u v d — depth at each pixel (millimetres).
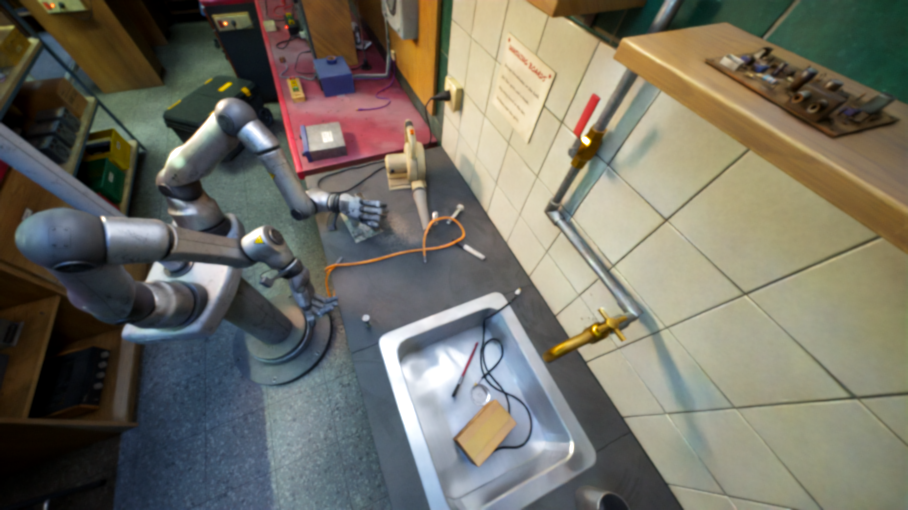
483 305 872
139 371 1520
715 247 424
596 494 580
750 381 436
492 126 863
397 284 899
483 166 989
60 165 1671
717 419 501
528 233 861
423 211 996
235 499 1264
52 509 1220
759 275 387
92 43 2542
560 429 736
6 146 536
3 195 1133
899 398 309
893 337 301
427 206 1032
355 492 1295
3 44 1538
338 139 1204
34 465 1292
